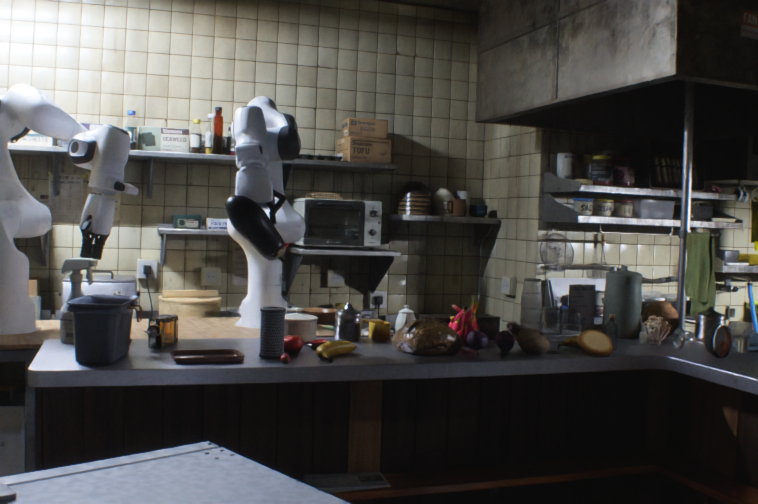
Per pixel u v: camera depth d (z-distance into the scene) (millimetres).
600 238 3579
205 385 1882
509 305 3710
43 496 1182
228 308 3640
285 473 1952
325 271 3779
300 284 3743
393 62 3839
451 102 3945
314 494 1258
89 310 1703
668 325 2323
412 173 3895
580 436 2219
